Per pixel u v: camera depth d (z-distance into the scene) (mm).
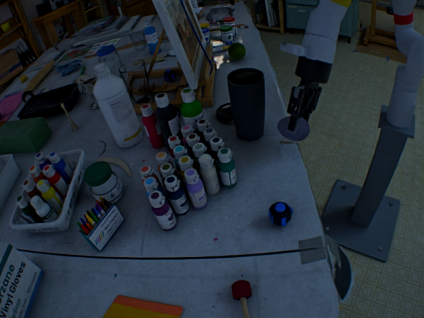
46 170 611
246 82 676
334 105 1909
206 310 422
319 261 446
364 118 1748
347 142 1616
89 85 933
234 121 700
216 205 583
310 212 525
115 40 1609
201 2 4963
